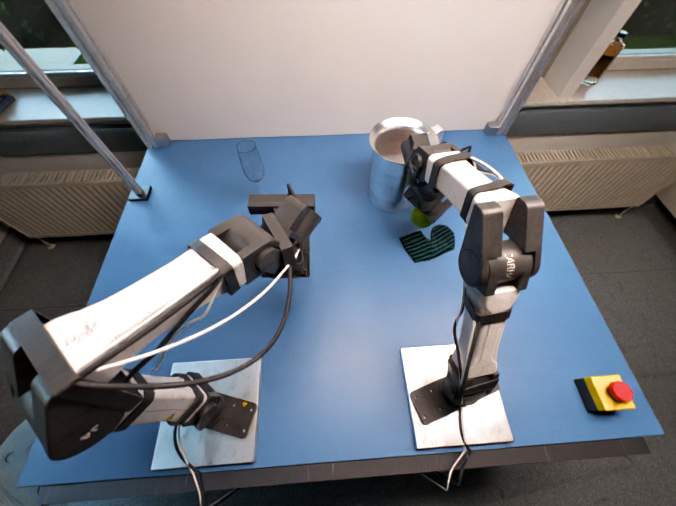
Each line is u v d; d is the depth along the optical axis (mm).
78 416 261
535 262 400
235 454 590
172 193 959
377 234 885
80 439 280
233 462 584
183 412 470
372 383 675
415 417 626
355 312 761
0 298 1610
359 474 592
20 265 1714
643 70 1355
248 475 590
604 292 1663
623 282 1696
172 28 787
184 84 916
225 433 600
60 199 1397
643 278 1710
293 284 799
